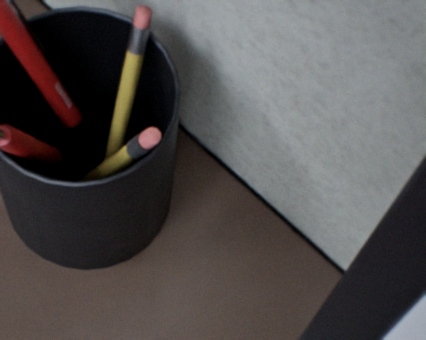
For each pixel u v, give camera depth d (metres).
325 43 0.350
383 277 0.149
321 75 0.367
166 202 0.455
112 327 0.459
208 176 0.488
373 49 0.331
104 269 0.469
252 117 0.436
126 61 0.405
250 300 0.464
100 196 0.388
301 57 0.369
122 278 0.468
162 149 0.386
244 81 0.418
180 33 0.432
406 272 0.143
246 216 0.480
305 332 0.187
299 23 0.354
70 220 0.410
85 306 0.463
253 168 0.473
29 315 0.461
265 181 0.473
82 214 0.403
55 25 0.413
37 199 0.398
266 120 0.427
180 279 0.468
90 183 0.376
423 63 0.315
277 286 0.467
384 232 0.141
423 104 0.331
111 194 0.389
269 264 0.471
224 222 0.479
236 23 0.389
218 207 0.482
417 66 0.319
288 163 0.440
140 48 0.398
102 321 0.460
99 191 0.383
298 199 0.459
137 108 0.466
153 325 0.459
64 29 0.417
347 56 0.345
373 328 0.163
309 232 0.475
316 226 0.464
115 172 0.409
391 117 0.351
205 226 0.478
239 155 0.475
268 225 0.478
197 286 0.467
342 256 0.466
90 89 0.466
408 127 0.347
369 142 0.374
